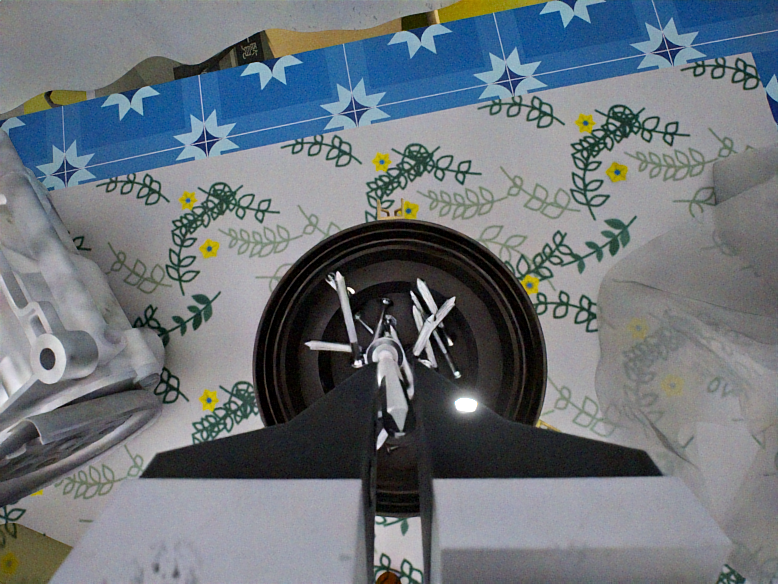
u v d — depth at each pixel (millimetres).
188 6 368
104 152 423
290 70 418
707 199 368
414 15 852
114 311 331
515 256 375
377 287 338
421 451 87
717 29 390
